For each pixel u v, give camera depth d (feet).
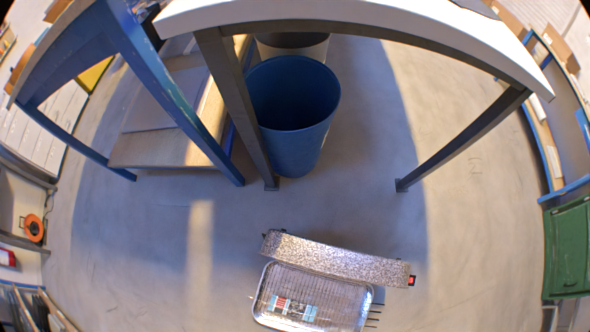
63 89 2.696
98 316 2.037
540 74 0.497
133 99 2.712
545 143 2.526
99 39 0.603
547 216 2.329
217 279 2.538
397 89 3.665
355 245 2.696
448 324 2.125
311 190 2.976
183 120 1.334
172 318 2.271
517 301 1.952
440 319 2.184
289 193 2.965
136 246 2.649
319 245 1.633
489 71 0.694
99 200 2.915
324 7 0.527
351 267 1.551
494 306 2.067
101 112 3.766
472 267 2.433
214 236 2.753
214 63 0.869
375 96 3.581
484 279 2.317
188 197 2.952
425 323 2.196
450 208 2.820
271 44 2.693
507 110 0.906
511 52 0.494
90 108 3.900
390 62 3.967
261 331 2.281
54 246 2.418
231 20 0.568
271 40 2.632
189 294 2.437
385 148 3.199
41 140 2.178
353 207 2.881
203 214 2.862
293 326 2.258
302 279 2.516
